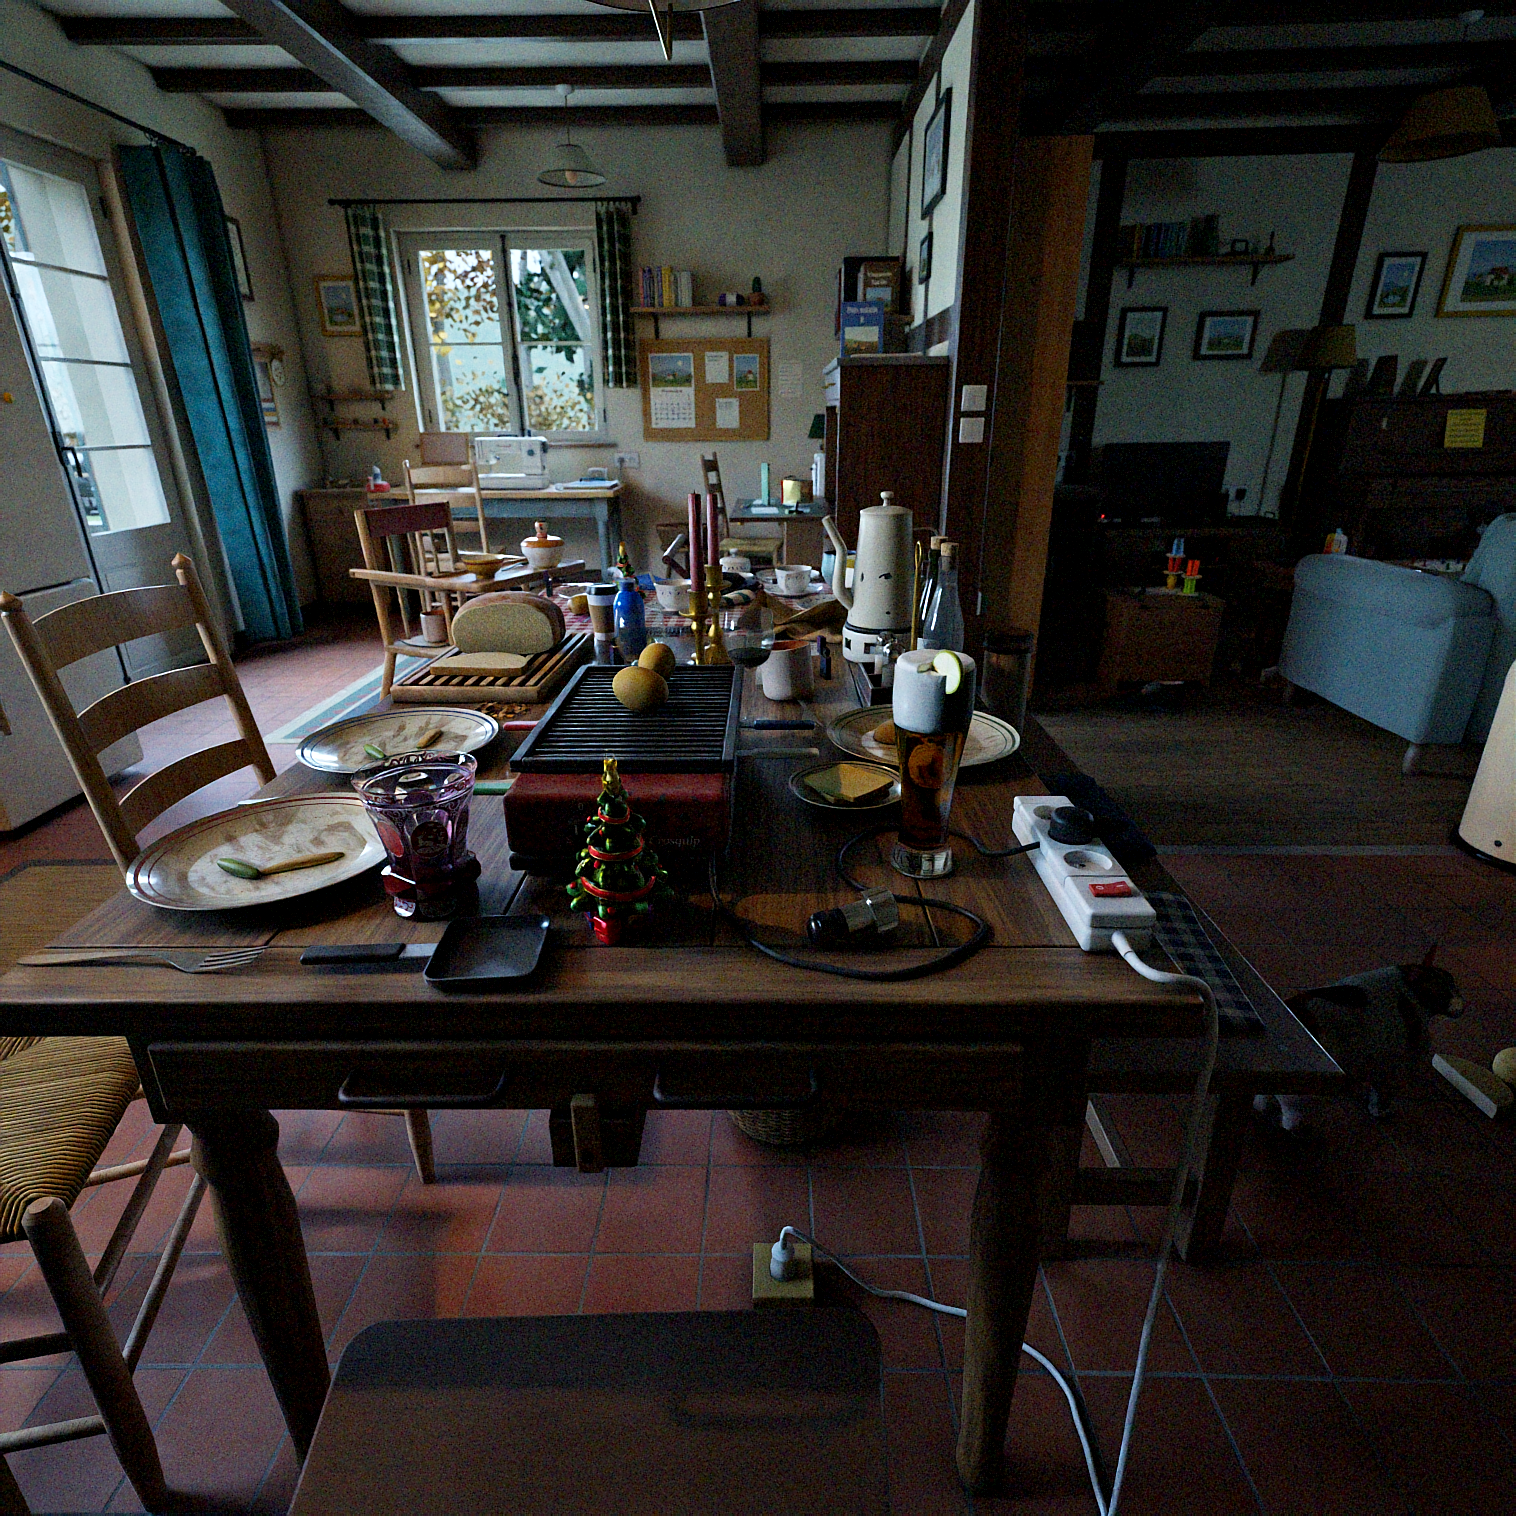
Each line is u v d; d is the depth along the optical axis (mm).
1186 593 3859
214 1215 879
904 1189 1422
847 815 980
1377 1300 1245
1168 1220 773
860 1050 680
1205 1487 1033
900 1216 1375
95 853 2555
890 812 987
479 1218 1380
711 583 1556
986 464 3319
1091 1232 1346
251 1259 888
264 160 5038
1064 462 5557
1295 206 5051
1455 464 5289
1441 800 2802
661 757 860
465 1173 1462
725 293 5144
